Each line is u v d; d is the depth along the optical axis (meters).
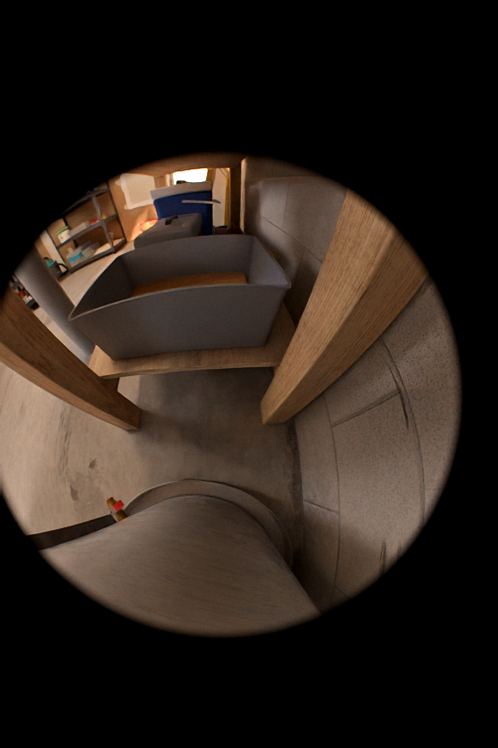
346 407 0.267
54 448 0.495
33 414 0.560
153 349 0.332
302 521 0.401
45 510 0.370
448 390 0.065
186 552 0.125
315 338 0.188
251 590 0.080
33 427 0.530
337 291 0.125
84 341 0.593
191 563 0.106
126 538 0.127
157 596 0.053
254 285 0.200
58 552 0.059
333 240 0.100
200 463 0.492
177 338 0.307
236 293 0.217
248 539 0.206
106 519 0.194
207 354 0.347
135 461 0.492
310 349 0.205
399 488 0.120
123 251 1.374
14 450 0.466
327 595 0.162
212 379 0.603
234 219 0.780
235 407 0.560
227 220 0.895
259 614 0.050
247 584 0.089
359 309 0.110
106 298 0.307
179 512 0.260
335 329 0.144
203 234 0.560
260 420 0.540
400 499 0.112
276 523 0.405
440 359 0.073
